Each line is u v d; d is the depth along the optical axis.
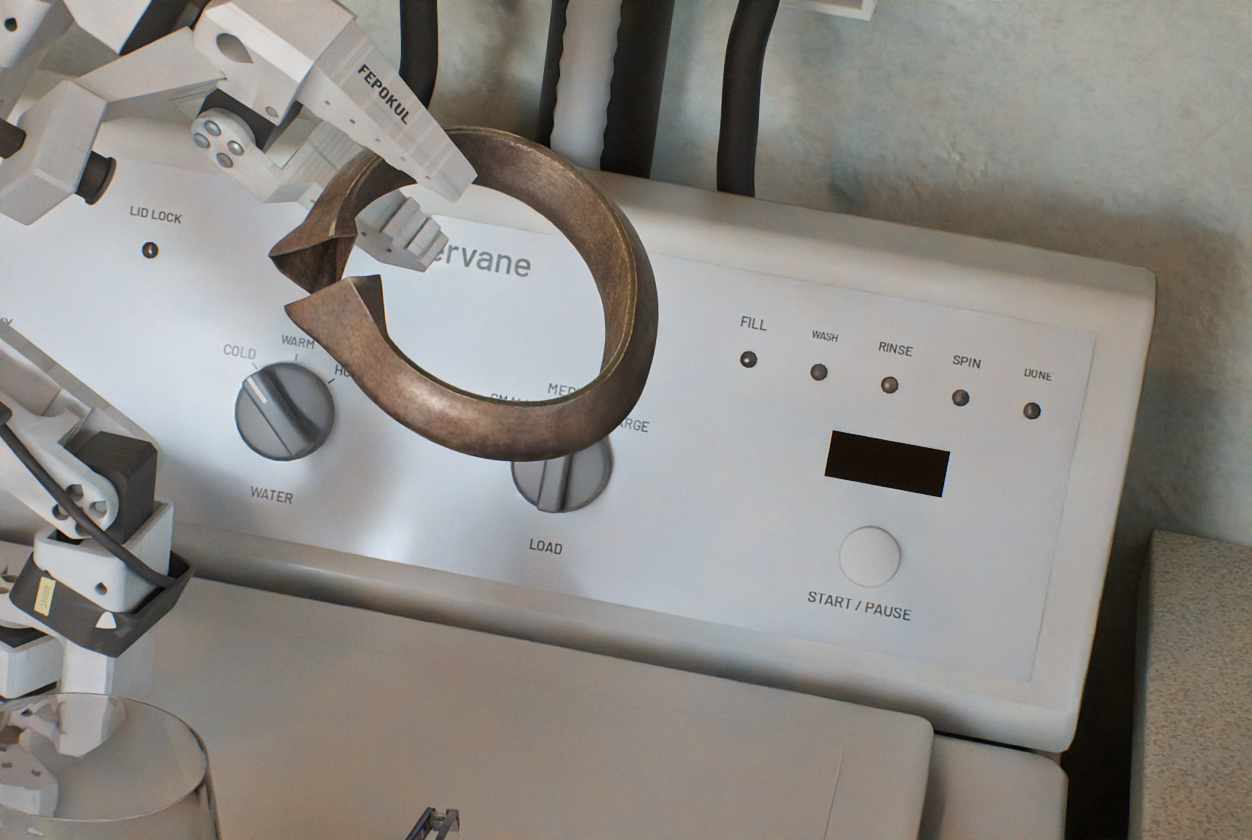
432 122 1.038
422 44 1.391
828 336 1.330
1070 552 1.327
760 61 1.372
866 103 1.507
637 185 1.370
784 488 1.335
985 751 1.332
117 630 1.117
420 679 1.280
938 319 1.325
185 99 1.043
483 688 1.280
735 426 1.336
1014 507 1.326
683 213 1.345
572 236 1.076
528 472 1.335
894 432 1.329
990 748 1.335
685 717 1.280
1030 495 1.325
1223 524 1.562
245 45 1.015
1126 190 1.504
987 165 1.510
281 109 1.029
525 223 1.343
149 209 1.357
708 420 1.337
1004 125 1.501
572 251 1.339
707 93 1.518
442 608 1.358
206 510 1.361
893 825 1.226
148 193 1.357
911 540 1.331
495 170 1.072
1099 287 1.329
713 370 1.336
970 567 1.329
